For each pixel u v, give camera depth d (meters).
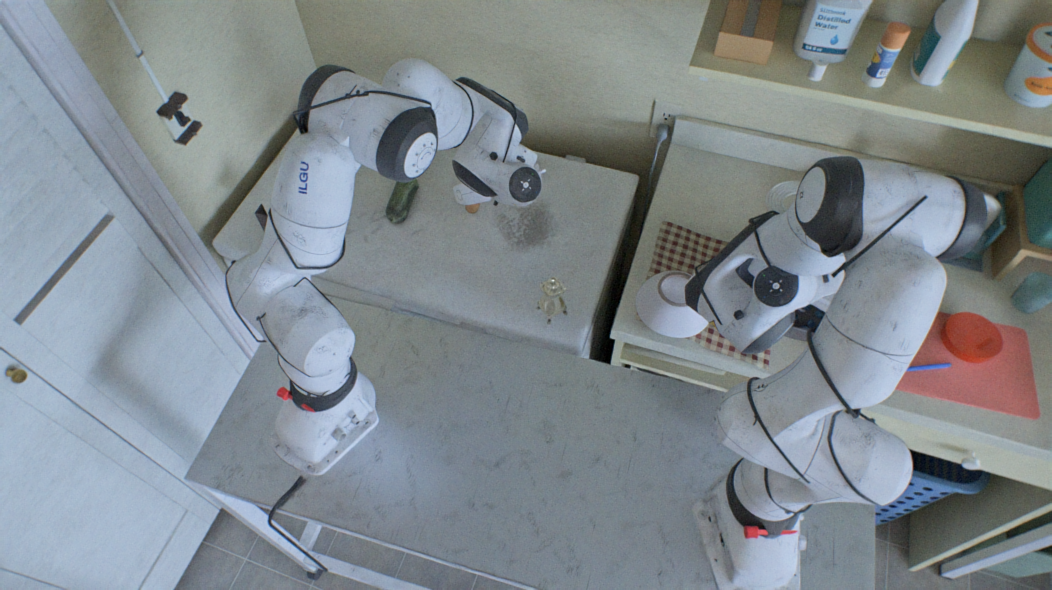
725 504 1.109
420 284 1.520
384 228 1.615
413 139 0.898
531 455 1.262
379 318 1.443
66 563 1.534
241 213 1.657
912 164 1.501
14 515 1.360
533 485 1.230
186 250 1.589
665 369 1.504
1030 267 1.432
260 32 1.650
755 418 0.876
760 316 1.105
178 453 1.828
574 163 1.715
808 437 0.860
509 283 1.513
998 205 1.362
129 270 1.485
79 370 1.424
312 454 1.234
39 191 1.222
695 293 1.177
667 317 1.342
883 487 0.846
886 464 0.843
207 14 1.467
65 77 1.171
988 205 1.360
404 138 0.891
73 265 1.329
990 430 1.233
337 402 1.211
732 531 1.091
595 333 1.652
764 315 1.100
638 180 1.684
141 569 1.805
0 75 1.100
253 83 1.677
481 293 1.501
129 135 1.334
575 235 1.584
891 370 0.777
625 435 1.278
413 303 1.503
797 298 1.069
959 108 1.137
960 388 1.277
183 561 1.971
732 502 1.077
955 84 1.171
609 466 1.245
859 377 0.787
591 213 1.620
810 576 1.127
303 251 0.937
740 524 1.080
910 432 1.329
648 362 1.515
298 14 1.774
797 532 1.089
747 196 1.569
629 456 1.255
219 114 1.590
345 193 0.920
